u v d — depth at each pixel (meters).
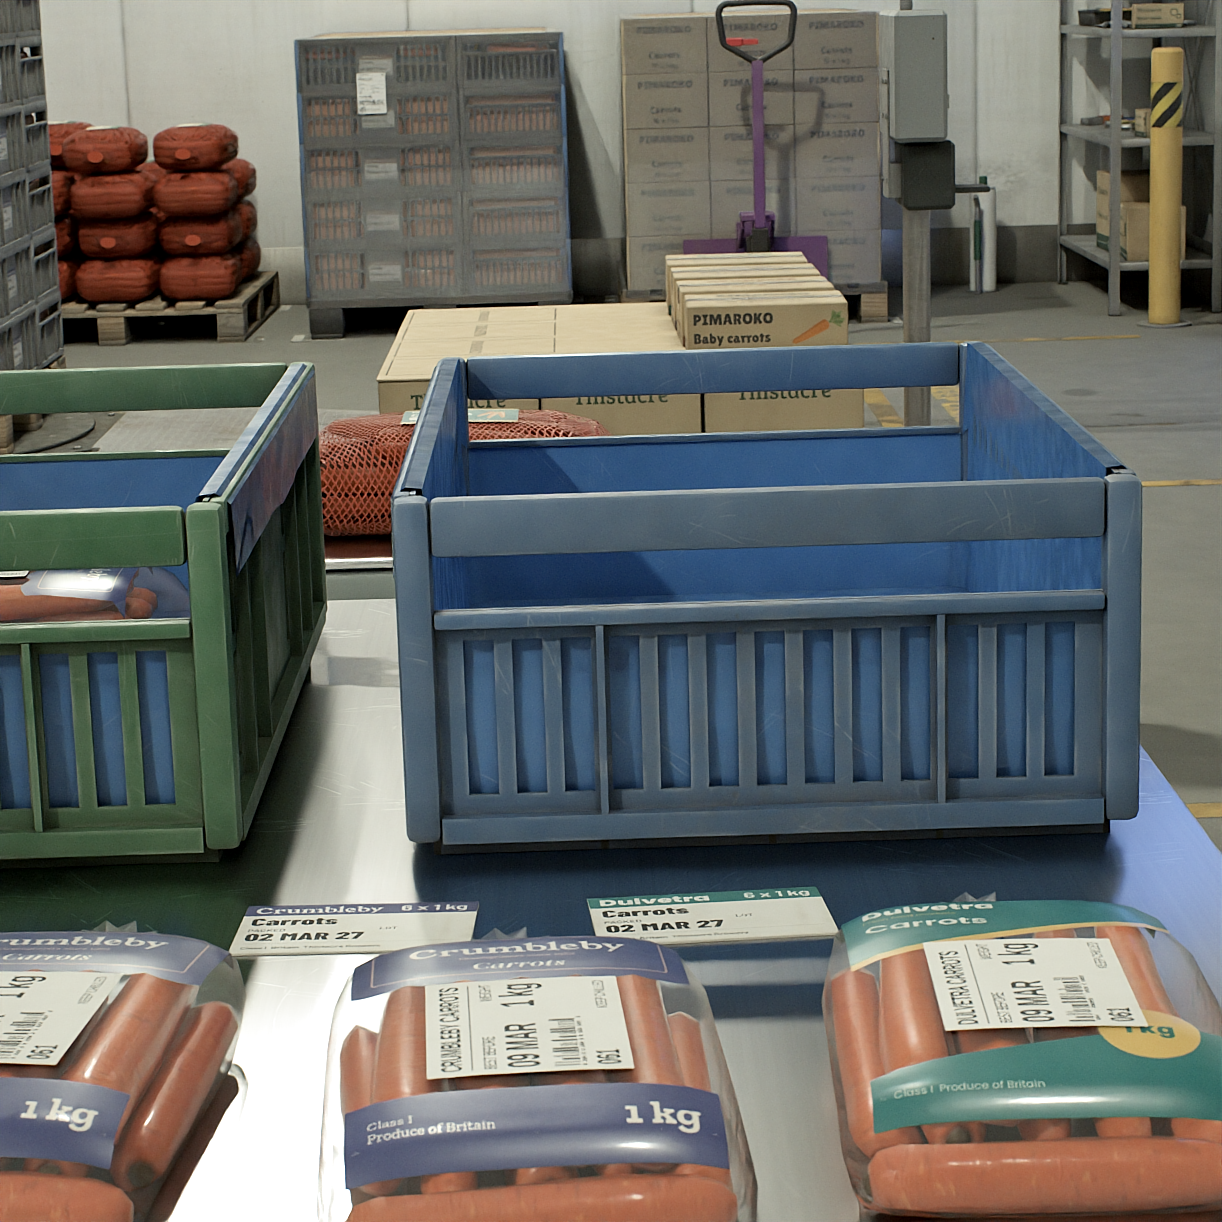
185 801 1.580
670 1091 1.099
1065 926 1.258
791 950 1.423
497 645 1.565
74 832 1.573
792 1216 1.119
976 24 11.999
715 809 1.580
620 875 1.549
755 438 2.128
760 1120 1.213
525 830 1.578
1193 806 4.608
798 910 1.478
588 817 1.577
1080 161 12.128
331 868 1.576
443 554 1.545
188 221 10.996
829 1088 1.246
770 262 6.190
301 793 1.723
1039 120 12.088
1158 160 10.501
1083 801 1.580
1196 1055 1.123
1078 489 1.543
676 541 1.545
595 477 2.131
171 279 10.969
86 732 1.571
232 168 11.538
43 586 1.977
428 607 1.551
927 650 1.575
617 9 11.959
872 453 2.131
